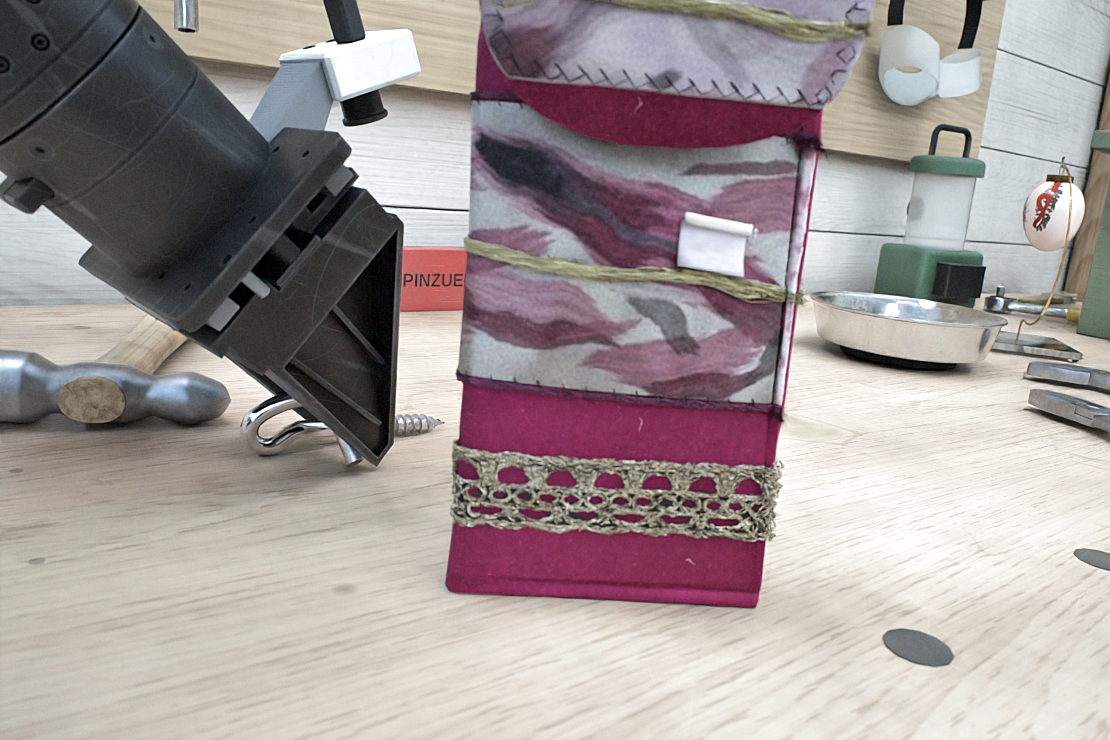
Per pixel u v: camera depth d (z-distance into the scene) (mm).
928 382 568
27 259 556
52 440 314
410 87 669
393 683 186
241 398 391
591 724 178
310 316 255
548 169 198
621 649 208
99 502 264
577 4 182
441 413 396
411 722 174
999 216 1261
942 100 1070
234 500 276
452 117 710
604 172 197
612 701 187
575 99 188
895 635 226
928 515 318
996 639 228
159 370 426
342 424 286
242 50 582
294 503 278
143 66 216
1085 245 1397
